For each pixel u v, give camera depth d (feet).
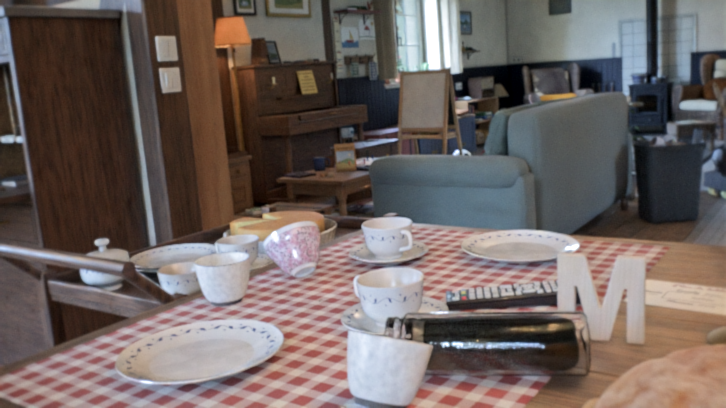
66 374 2.743
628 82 31.558
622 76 31.656
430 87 22.256
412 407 2.272
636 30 30.932
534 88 31.885
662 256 3.732
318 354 2.763
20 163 9.486
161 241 8.439
